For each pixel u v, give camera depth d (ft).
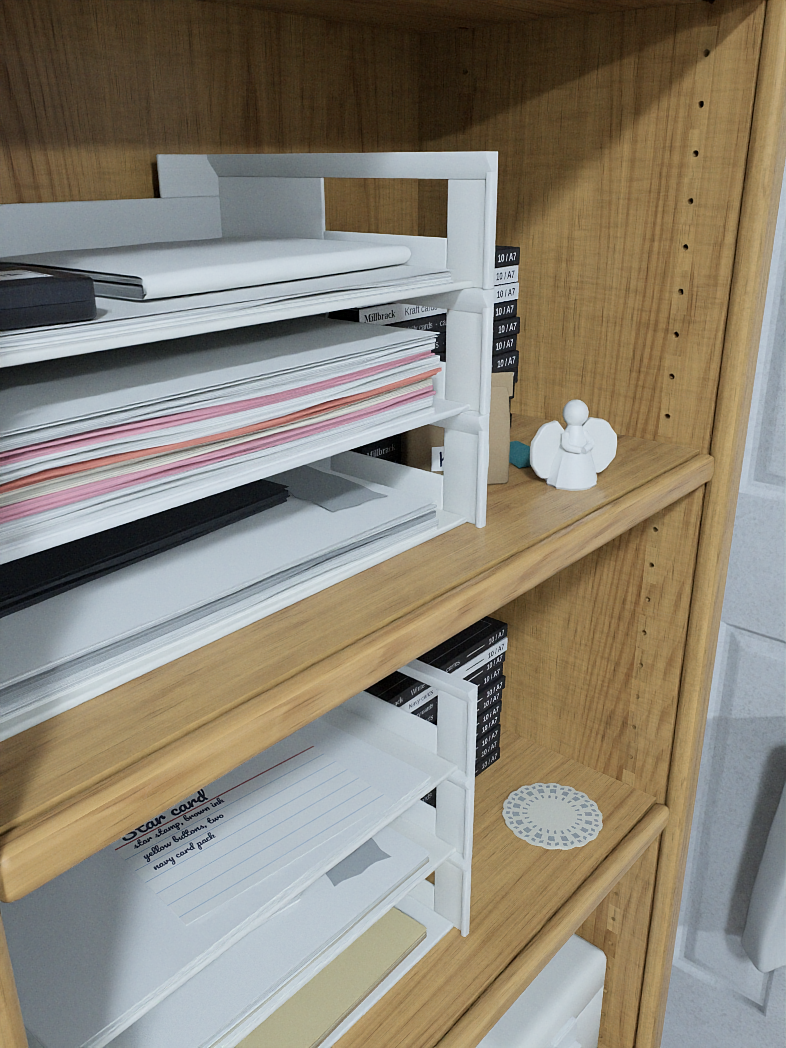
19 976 1.531
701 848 4.258
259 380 1.373
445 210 2.628
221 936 1.609
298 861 1.781
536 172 2.407
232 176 2.034
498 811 2.663
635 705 2.676
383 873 2.035
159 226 1.982
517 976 2.129
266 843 1.821
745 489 3.622
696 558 2.439
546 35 2.285
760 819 3.990
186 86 2.019
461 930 2.230
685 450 2.321
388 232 2.620
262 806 1.926
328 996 2.018
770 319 3.394
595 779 2.799
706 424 2.294
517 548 1.743
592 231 2.350
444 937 2.232
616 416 2.453
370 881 2.012
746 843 4.070
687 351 2.274
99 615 1.336
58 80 1.802
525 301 2.539
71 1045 1.409
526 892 2.368
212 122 2.091
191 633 1.385
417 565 1.669
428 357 1.678
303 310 1.384
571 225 2.384
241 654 1.370
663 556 2.478
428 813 2.205
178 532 1.564
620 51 2.176
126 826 1.088
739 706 3.903
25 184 1.801
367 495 1.798
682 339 2.274
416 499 1.787
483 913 2.303
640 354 2.358
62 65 1.801
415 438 1.999
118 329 1.170
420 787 2.004
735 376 2.215
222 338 1.640
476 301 1.678
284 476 1.910
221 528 1.653
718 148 2.092
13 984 1.000
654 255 2.261
